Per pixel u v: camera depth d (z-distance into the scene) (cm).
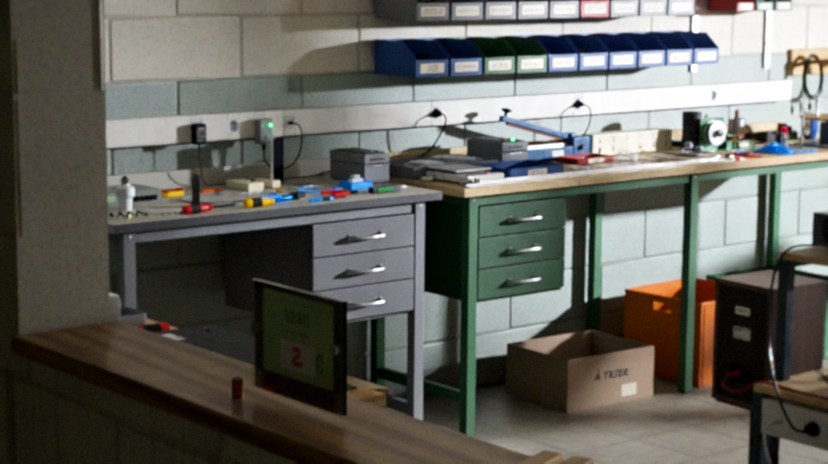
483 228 603.3
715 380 470.9
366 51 633.3
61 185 259.8
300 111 611.2
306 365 214.8
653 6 689.0
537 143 690.4
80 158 261.2
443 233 616.8
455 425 632.6
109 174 572.8
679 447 606.9
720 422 640.2
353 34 628.7
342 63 627.3
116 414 238.2
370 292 574.7
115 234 518.0
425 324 667.9
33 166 256.5
